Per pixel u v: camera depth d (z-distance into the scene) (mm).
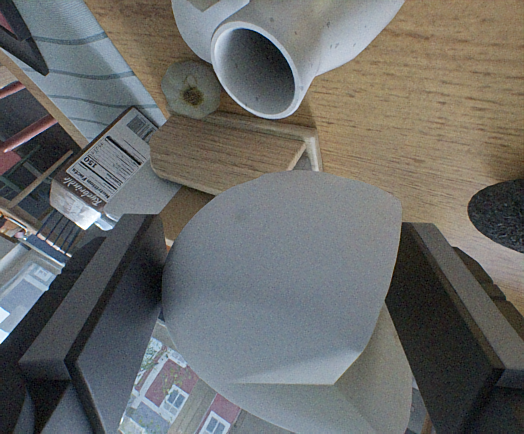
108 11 301
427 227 72
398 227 58
